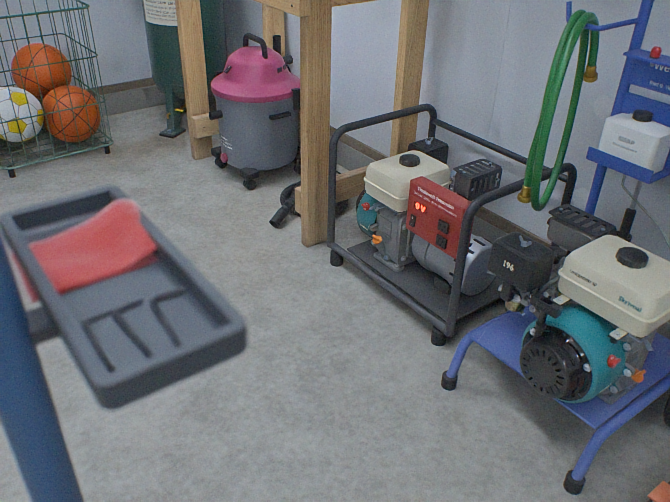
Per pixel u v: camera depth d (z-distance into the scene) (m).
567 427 1.529
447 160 2.217
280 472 1.401
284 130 2.468
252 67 2.342
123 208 0.691
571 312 1.330
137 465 1.409
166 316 0.584
